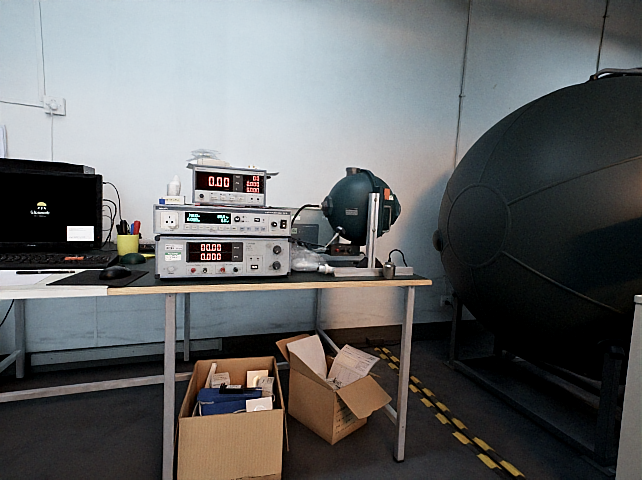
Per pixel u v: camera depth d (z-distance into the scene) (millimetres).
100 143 2012
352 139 2478
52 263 1237
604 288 1344
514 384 2136
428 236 2761
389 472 1375
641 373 1094
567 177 1393
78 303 2064
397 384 2057
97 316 2102
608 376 1443
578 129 1442
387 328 2726
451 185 1966
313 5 2297
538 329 1583
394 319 2746
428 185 2711
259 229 1209
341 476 1342
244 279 1201
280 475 1285
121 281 1077
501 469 1426
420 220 2723
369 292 2652
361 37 2419
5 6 1830
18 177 1425
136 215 2106
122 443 1476
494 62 2773
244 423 1228
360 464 1408
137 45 2018
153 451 1435
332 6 2335
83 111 1972
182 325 2256
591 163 1361
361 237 1469
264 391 1523
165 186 2138
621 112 1398
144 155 2086
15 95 1877
